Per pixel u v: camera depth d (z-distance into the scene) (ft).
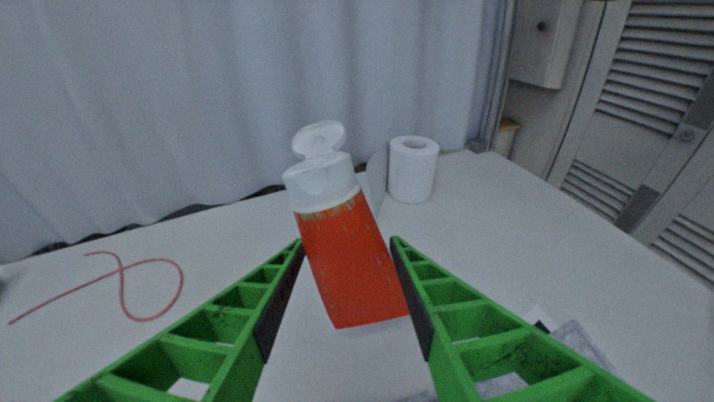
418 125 1.306
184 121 0.781
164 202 0.941
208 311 0.188
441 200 1.025
